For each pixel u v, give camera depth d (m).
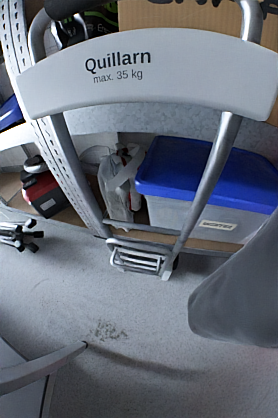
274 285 0.091
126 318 0.369
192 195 0.276
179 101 0.067
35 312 0.337
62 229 0.611
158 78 0.057
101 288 0.437
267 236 0.122
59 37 0.093
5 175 0.961
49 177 0.458
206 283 0.292
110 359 0.270
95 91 0.067
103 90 0.066
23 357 0.117
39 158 0.528
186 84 0.057
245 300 0.126
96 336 0.319
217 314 0.181
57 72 0.053
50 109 0.077
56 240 0.567
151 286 0.448
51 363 0.131
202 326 0.226
